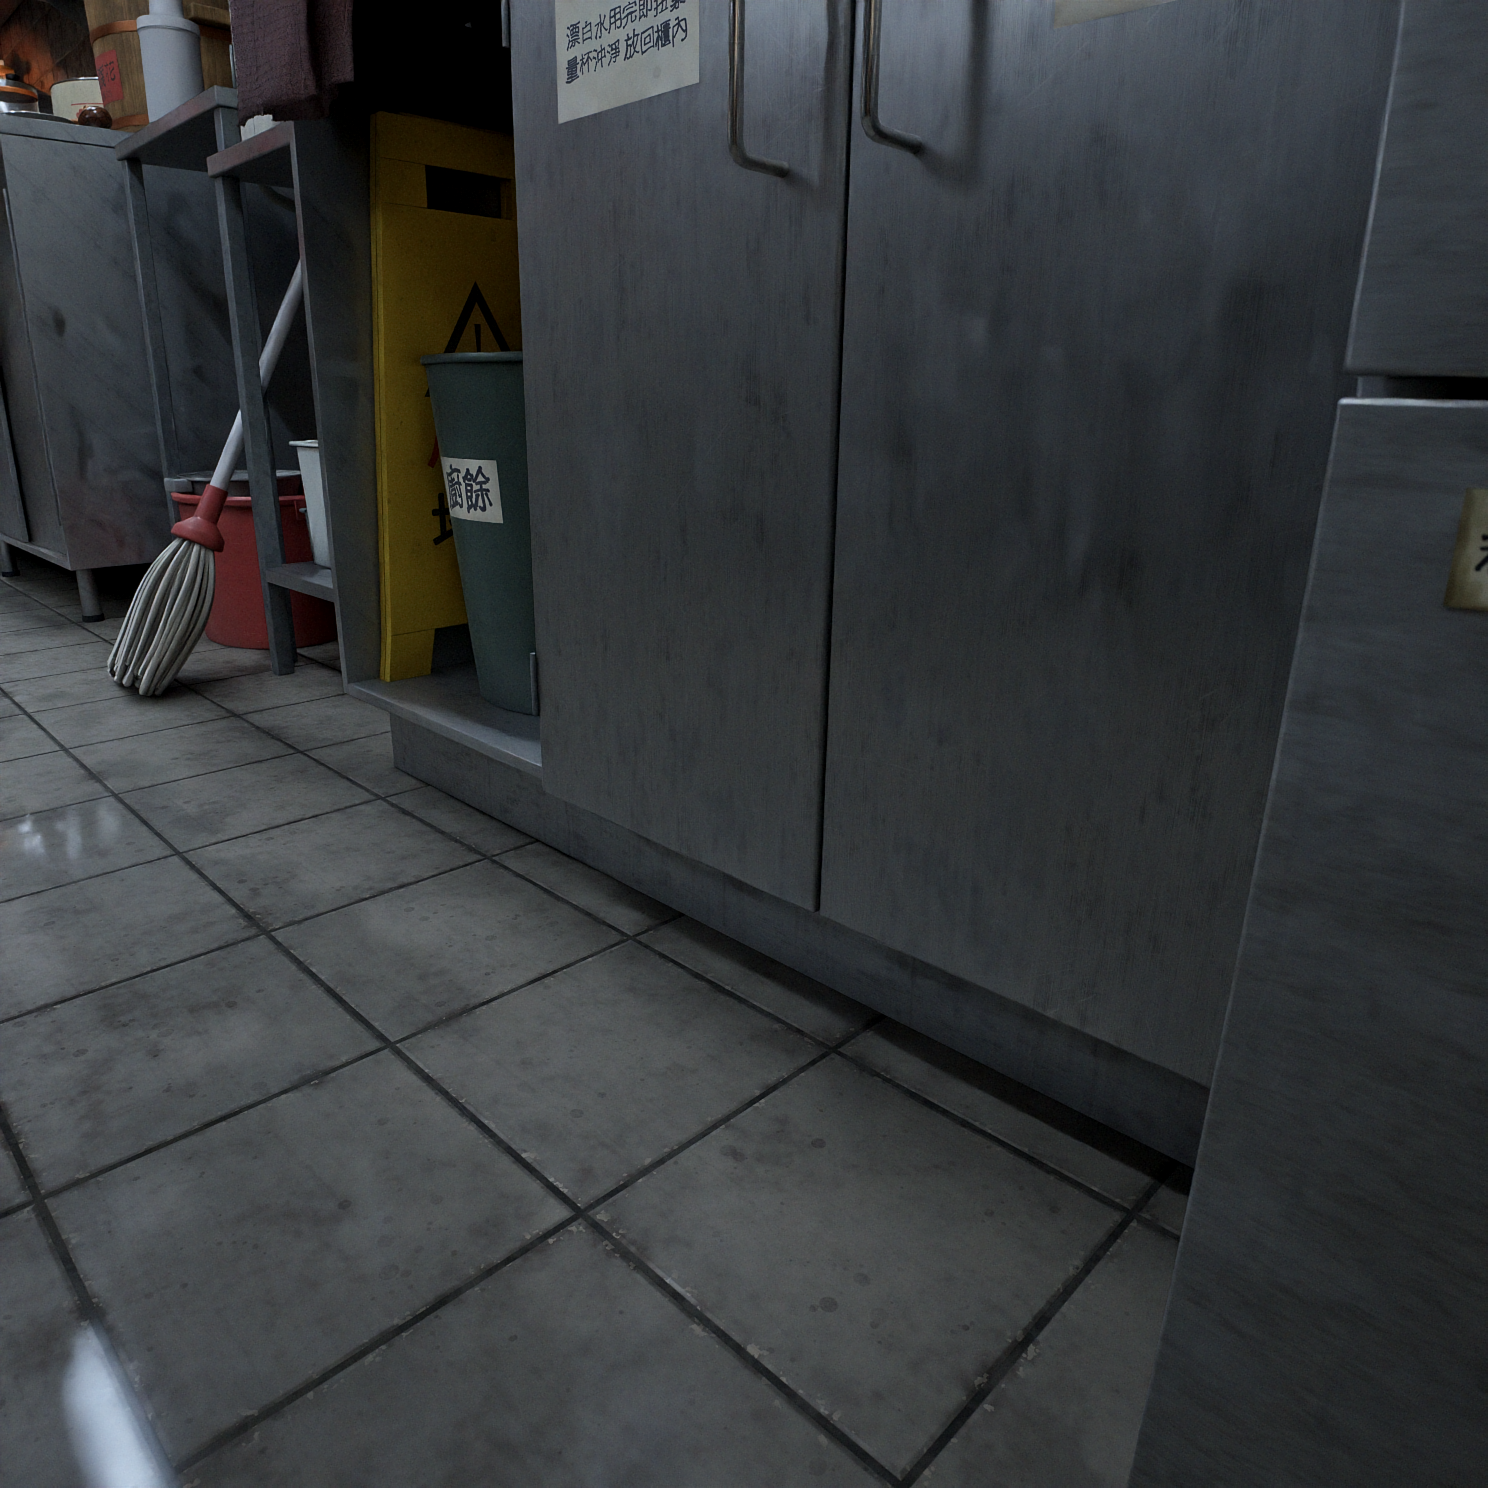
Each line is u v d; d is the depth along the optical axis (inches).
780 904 29.07
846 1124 22.95
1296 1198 9.21
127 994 27.46
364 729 49.95
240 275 52.95
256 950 29.82
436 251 40.26
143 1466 15.08
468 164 40.34
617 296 25.05
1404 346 7.28
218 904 32.50
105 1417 15.82
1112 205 16.35
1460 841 7.69
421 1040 25.76
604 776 29.74
